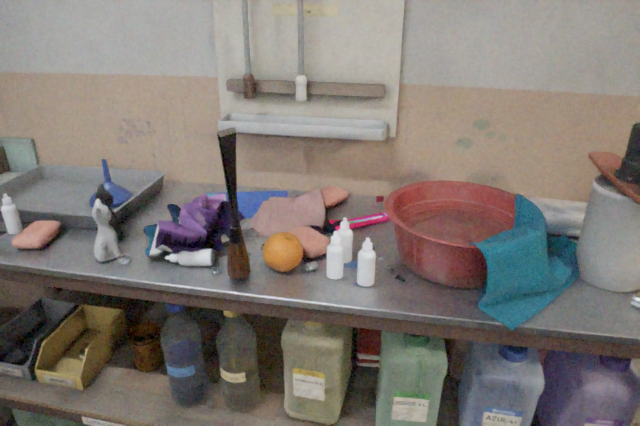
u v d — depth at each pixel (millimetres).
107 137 1237
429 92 1038
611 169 793
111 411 1005
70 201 1106
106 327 1130
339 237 794
